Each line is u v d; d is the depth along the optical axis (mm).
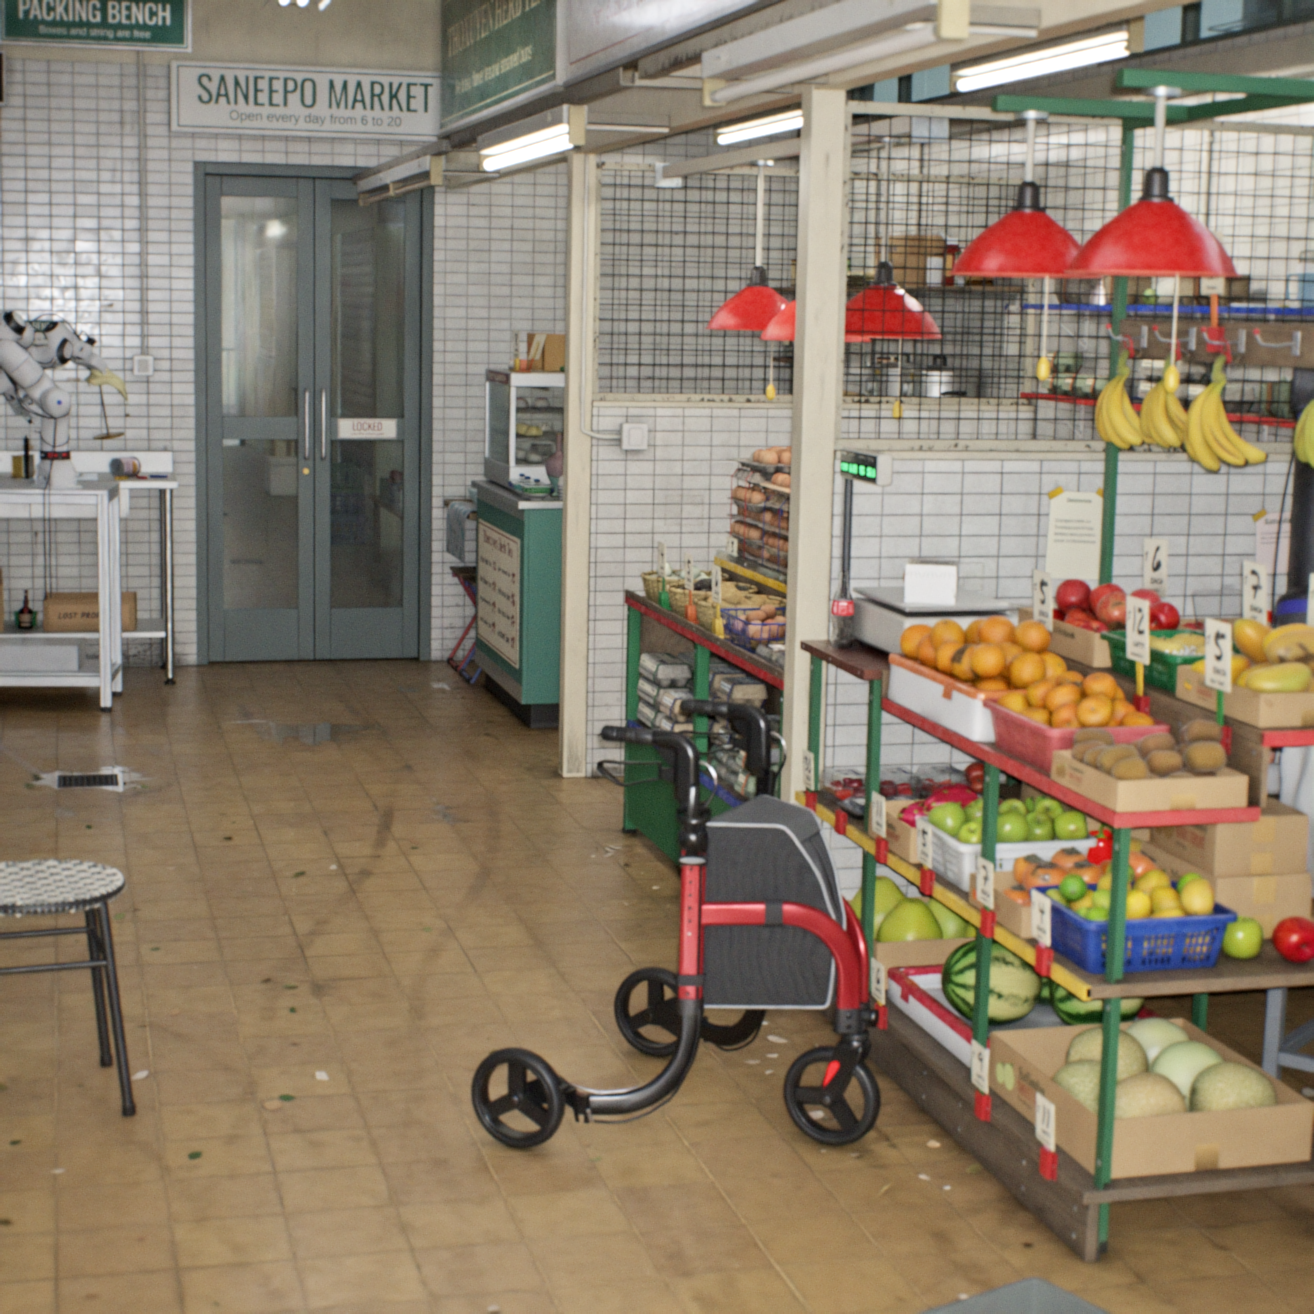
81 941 5700
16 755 7968
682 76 4924
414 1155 4325
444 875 6443
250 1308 3650
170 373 9779
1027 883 4179
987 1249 3947
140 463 9517
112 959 4466
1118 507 5444
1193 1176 3958
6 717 8675
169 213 9674
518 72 8173
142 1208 4040
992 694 4360
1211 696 4035
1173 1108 4000
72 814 7087
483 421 10163
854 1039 4352
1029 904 4140
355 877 6398
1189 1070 4194
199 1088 4663
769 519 6683
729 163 6803
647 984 5452
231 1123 4469
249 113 9674
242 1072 4766
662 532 7757
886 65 4651
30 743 8186
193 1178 4184
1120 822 3780
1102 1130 3879
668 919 6034
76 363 9358
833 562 5278
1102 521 4916
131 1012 5146
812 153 5124
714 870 4310
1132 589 5488
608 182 10142
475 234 10025
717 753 6137
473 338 10094
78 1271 3771
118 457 9746
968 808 4595
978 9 3884
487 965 5579
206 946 5684
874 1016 4341
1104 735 4005
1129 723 4110
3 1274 3751
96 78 9512
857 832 4906
